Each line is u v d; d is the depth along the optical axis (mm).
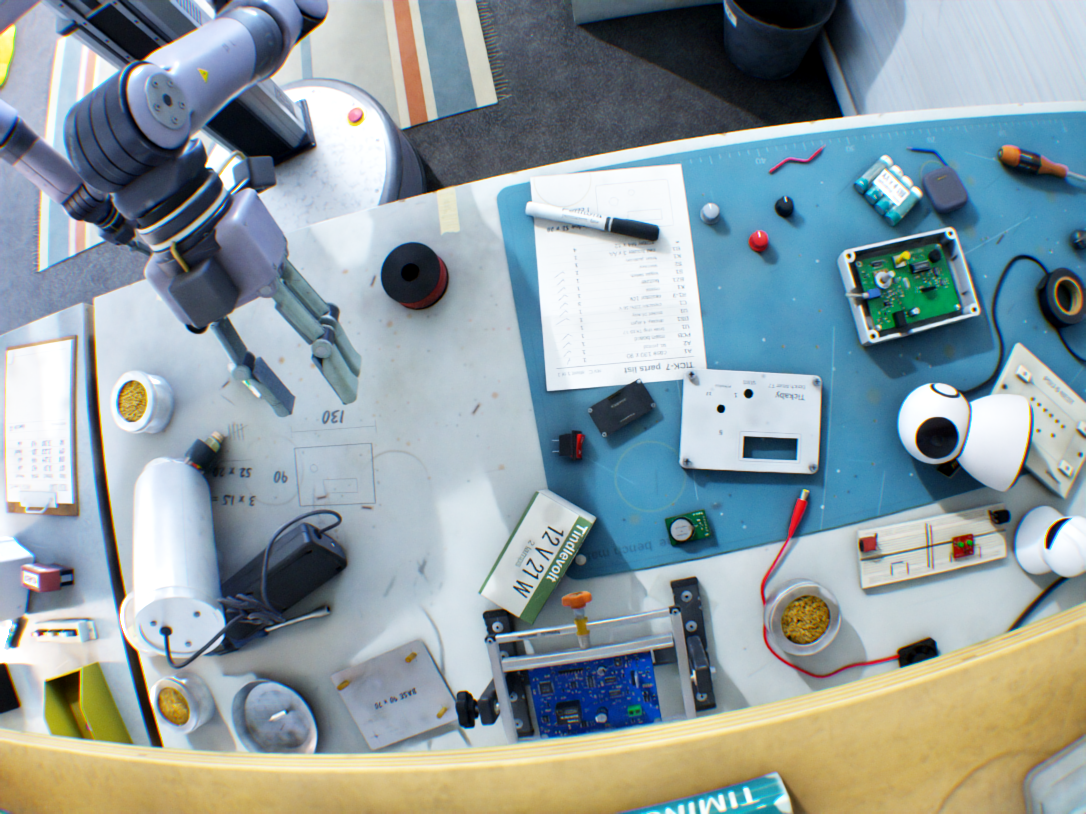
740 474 645
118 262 1755
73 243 1786
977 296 628
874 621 616
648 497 654
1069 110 628
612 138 1601
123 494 729
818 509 633
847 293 626
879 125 658
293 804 250
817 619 589
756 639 631
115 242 1144
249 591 622
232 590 625
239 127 1246
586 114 1614
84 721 711
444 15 1687
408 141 1570
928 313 620
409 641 672
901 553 612
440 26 1684
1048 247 620
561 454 655
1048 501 600
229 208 409
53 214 1812
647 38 1614
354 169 1396
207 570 561
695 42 1598
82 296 1765
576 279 680
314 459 701
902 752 222
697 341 661
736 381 643
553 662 545
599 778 237
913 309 612
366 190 1388
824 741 227
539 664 546
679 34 1605
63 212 1805
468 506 677
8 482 753
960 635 601
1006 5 757
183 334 735
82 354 755
